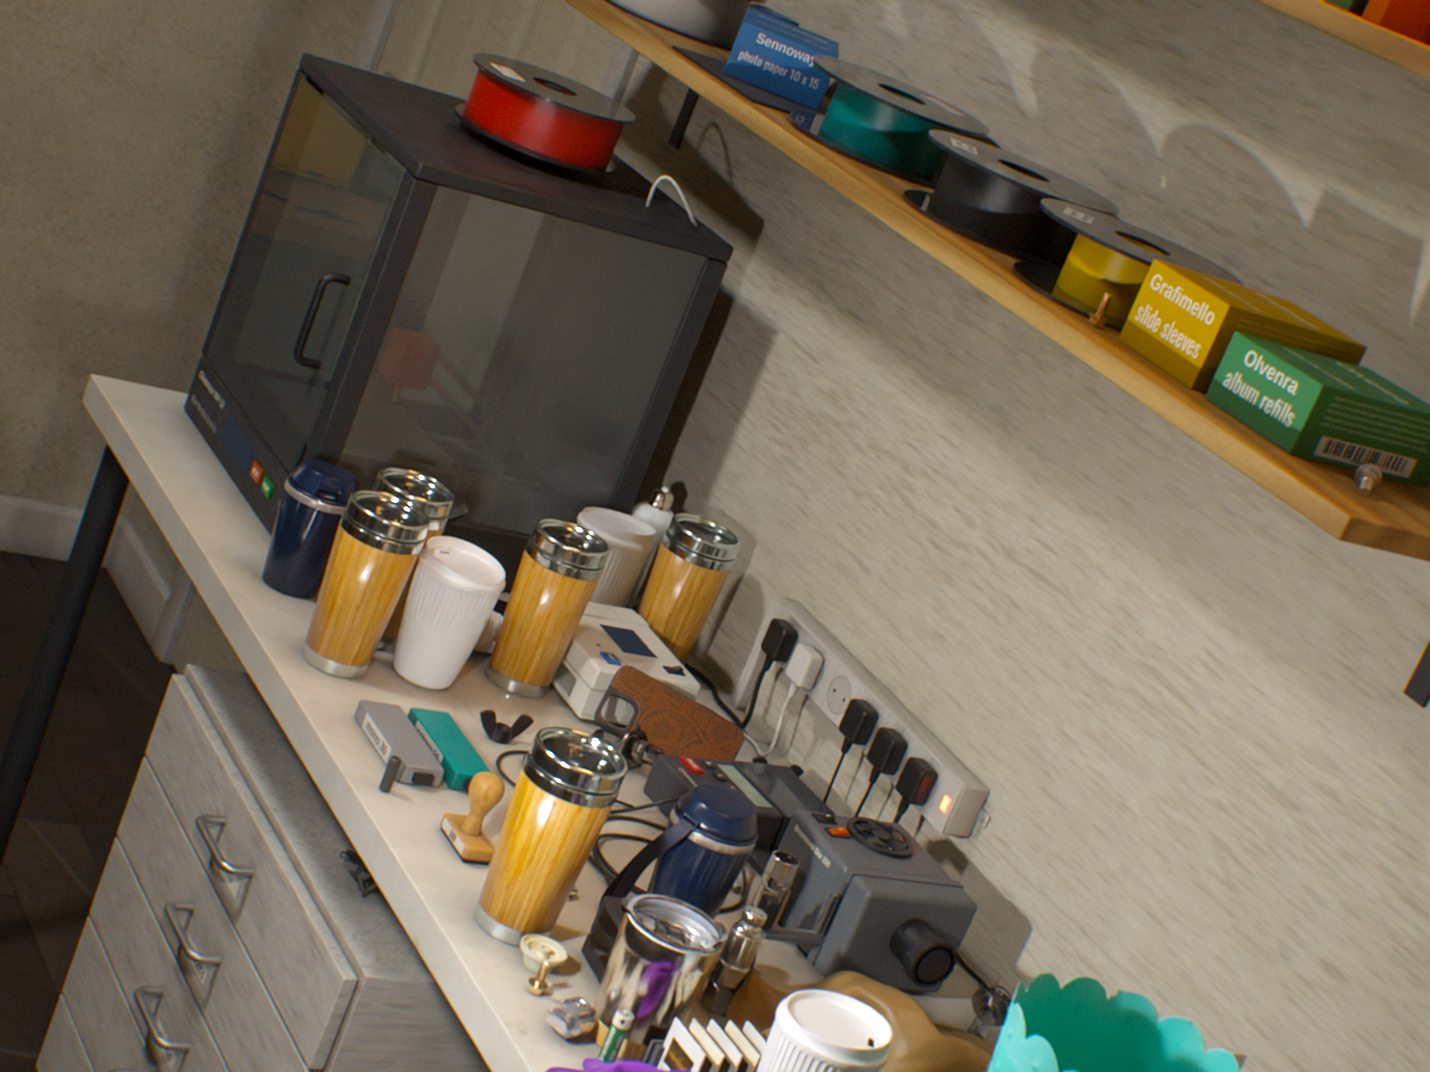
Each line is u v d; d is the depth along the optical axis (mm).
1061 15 2656
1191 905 2293
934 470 2706
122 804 3861
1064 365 2560
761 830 2556
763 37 2772
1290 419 2015
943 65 2812
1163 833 2337
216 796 2745
